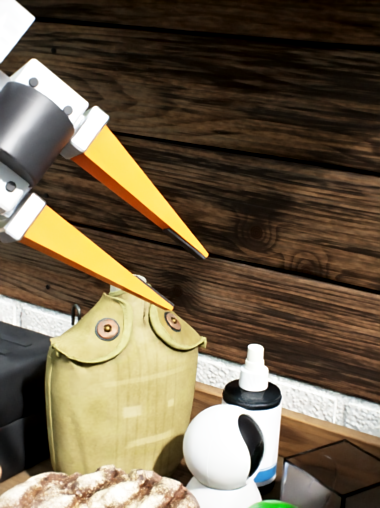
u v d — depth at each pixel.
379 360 0.977
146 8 1.041
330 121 0.951
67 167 1.150
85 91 1.110
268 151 0.996
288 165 0.988
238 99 1.002
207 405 1.081
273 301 1.031
